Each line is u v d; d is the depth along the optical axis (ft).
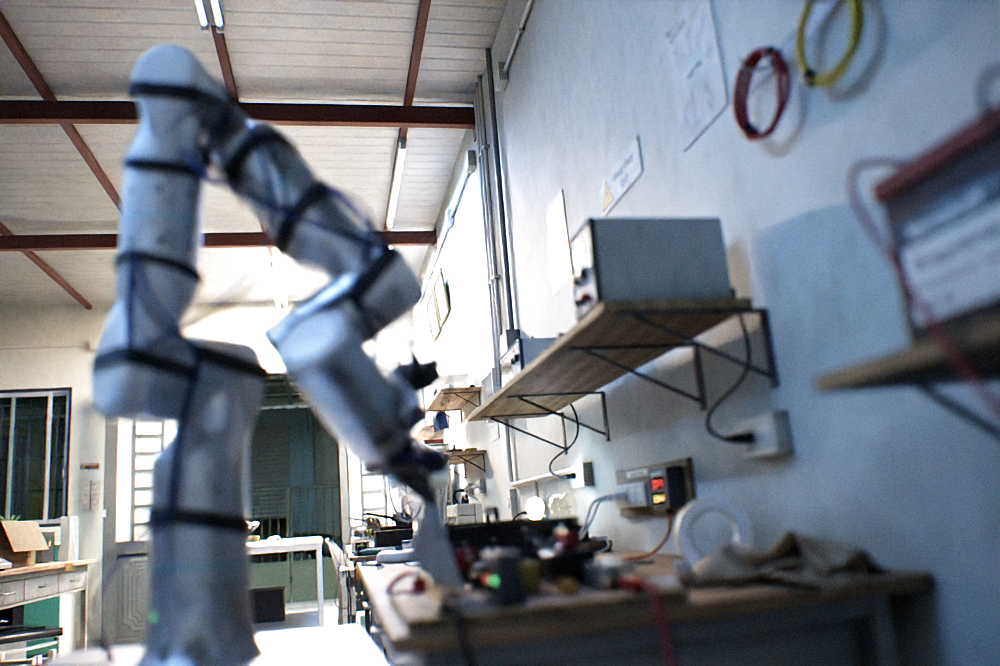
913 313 2.553
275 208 3.458
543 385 6.762
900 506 3.492
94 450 22.056
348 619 18.548
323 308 3.248
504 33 11.027
